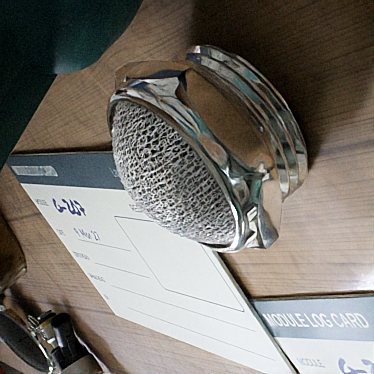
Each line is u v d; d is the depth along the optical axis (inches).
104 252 11.18
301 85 5.46
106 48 3.23
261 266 7.89
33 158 10.72
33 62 3.15
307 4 4.86
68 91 8.47
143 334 12.88
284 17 5.10
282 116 5.65
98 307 13.90
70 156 9.53
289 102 5.70
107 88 7.72
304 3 4.87
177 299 10.16
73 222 11.33
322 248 6.77
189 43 6.12
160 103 5.35
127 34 6.72
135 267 10.57
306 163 5.90
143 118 5.56
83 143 9.17
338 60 5.01
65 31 3.07
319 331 7.80
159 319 11.38
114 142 5.83
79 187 10.07
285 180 5.84
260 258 7.78
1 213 14.65
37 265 15.29
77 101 8.48
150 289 10.73
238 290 8.48
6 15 2.97
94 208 10.18
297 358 8.67
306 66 5.28
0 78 2.90
